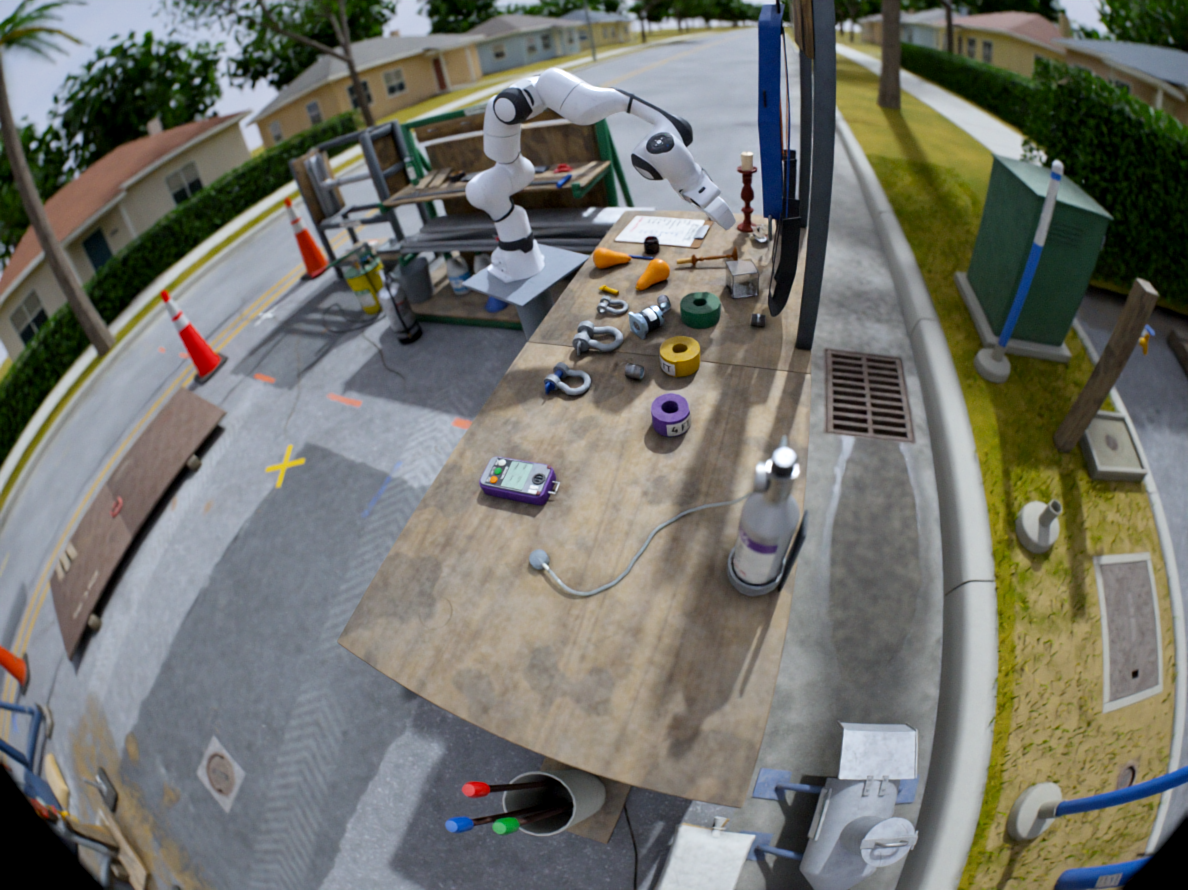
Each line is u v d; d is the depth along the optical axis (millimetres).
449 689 573
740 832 794
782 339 1086
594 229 2416
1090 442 1231
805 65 1139
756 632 595
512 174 1332
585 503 824
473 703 555
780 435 872
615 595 680
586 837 827
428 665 605
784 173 1272
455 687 576
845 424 1894
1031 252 1341
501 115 1054
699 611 639
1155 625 584
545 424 988
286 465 2163
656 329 1184
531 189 2174
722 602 643
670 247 1514
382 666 601
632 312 1256
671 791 430
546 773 730
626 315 1250
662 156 963
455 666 604
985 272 1961
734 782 426
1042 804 379
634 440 921
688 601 654
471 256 3231
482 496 863
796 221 925
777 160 824
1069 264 1411
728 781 428
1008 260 1676
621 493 830
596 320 1252
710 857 665
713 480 821
